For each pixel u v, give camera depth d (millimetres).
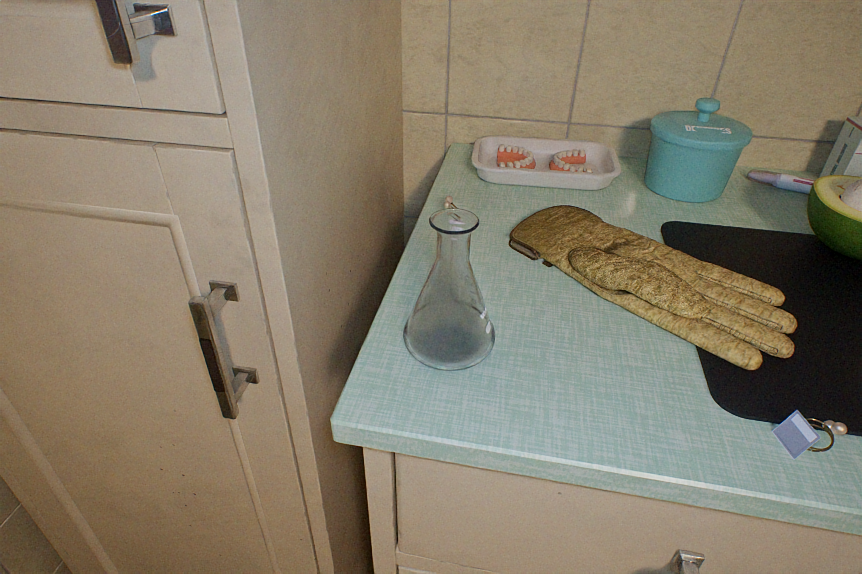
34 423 607
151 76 330
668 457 315
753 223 542
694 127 548
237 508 623
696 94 626
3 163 393
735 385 357
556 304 433
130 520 698
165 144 360
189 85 328
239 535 660
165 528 691
